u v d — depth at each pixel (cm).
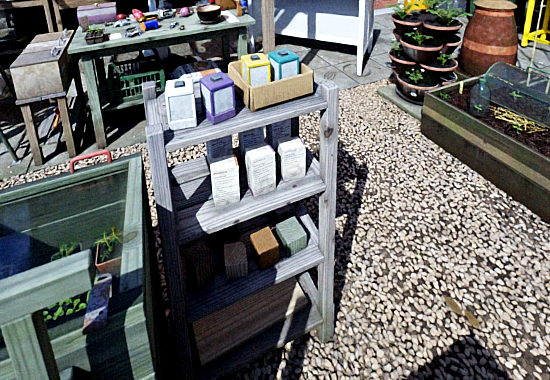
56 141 203.8
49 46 214.3
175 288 83.5
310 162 104.2
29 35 390.7
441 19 235.8
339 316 119.0
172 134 77.9
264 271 98.4
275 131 106.7
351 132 221.6
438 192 170.4
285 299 113.3
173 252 80.9
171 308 84.4
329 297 106.9
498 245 141.2
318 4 334.8
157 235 153.8
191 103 78.7
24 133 225.2
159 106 90.2
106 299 47.2
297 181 96.9
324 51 357.4
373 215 158.5
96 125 212.1
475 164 181.3
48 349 35.9
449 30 216.4
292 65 93.1
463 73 278.6
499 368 103.5
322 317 108.9
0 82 300.1
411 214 157.8
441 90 211.3
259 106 84.5
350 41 325.7
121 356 45.9
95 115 210.5
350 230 151.7
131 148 216.9
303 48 368.5
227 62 285.6
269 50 242.7
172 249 80.6
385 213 159.2
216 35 230.4
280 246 106.6
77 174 89.0
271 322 107.0
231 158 90.8
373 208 162.6
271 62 95.6
